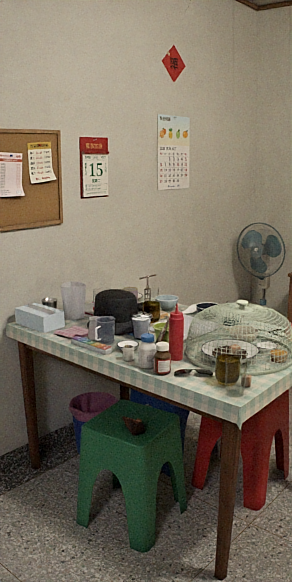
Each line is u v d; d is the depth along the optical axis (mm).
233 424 1539
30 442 2378
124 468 1847
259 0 3233
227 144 3355
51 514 2090
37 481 2322
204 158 3184
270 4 3284
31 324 2163
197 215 3226
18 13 2011
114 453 1862
